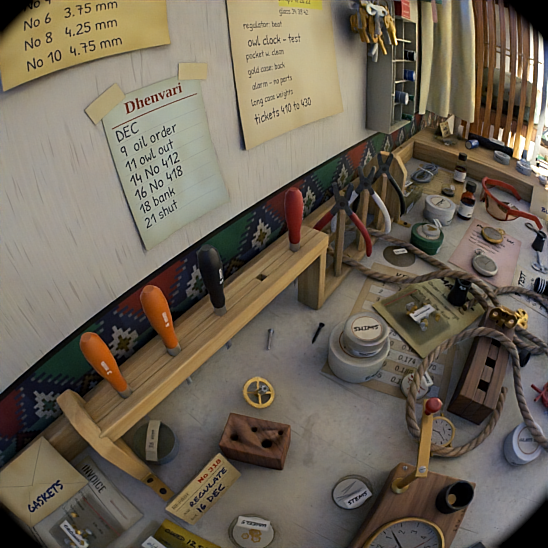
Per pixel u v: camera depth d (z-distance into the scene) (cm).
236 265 43.6
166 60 23.3
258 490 25.7
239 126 34.0
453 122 144.4
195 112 28.5
